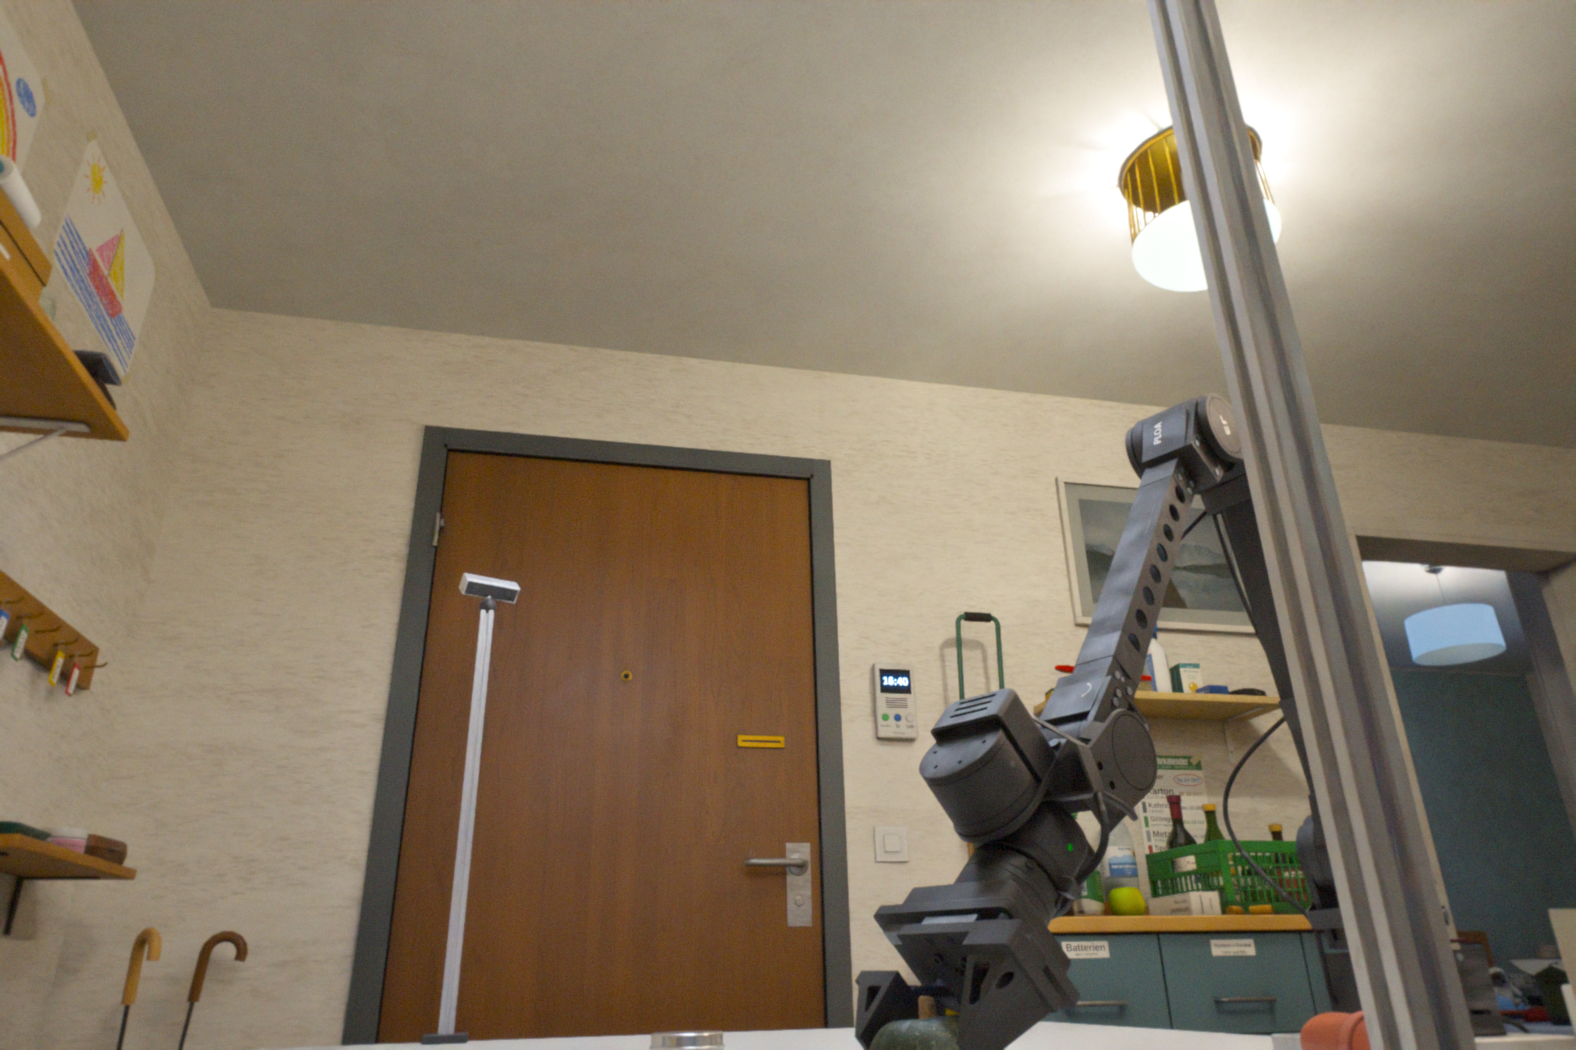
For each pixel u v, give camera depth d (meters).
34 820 2.016
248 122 2.204
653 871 2.489
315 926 2.290
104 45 2.020
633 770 2.570
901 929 0.592
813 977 2.477
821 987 2.472
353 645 2.538
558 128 2.236
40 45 1.834
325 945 2.281
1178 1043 1.120
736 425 3.012
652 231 2.547
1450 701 8.071
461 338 2.925
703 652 2.727
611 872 2.468
